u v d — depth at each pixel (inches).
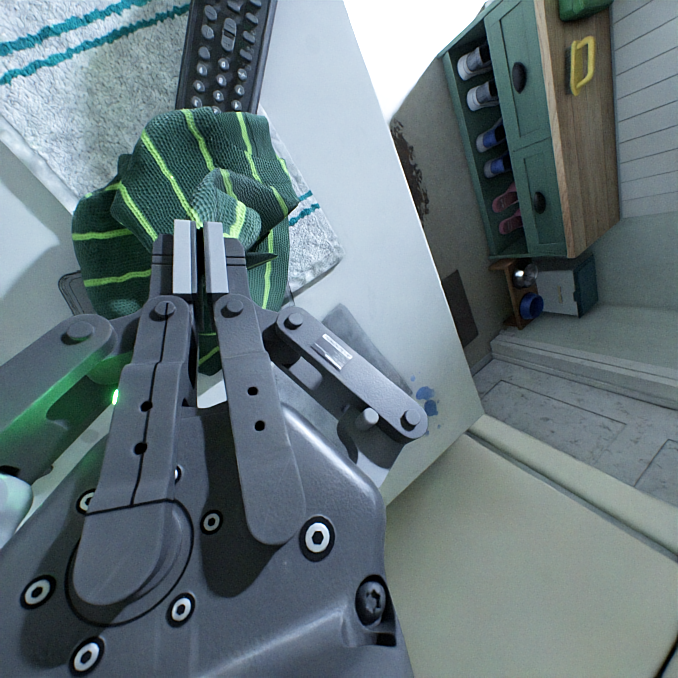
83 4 7.50
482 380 69.70
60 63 7.52
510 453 19.00
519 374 66.18
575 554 13.43
